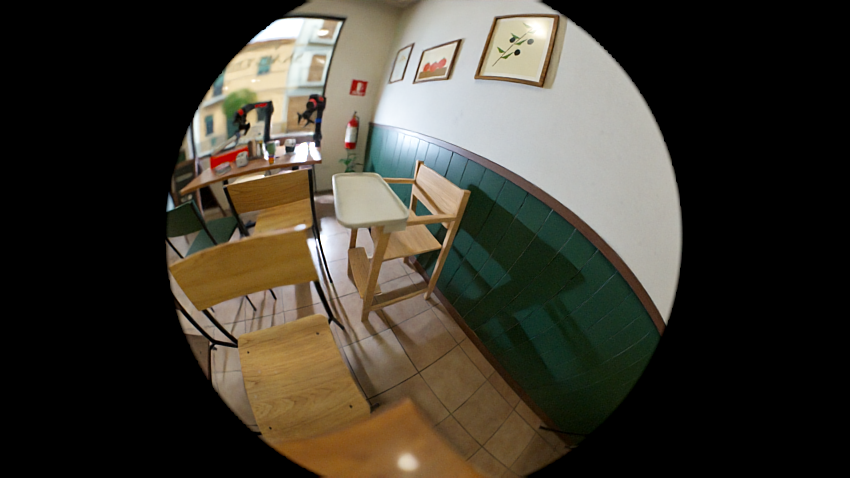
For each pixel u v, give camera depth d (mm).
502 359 727
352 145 1685
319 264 1085
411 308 1048
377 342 797
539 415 435
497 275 725
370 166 1847
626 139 163
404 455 77
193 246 257
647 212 157
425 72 790
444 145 826
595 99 197
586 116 259
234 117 346
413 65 863
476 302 862
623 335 200
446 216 627
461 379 708
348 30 667
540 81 324
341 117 1474
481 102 585
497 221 682
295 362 287
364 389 554
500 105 519
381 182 713
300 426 135
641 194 168
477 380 709
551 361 471
